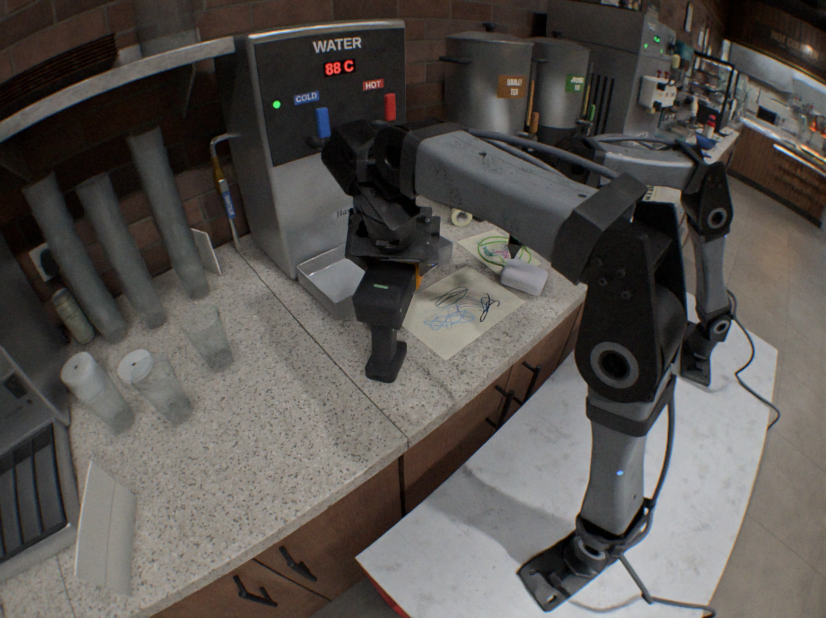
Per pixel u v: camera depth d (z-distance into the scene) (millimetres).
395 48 660
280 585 615
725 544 394
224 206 837
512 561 435
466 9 1044
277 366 652
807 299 2153
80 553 281
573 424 593
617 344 223
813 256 2713
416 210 389
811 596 668
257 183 725
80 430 522
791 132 4119
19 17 320
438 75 1144
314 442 543
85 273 733
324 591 834
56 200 603
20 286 520
